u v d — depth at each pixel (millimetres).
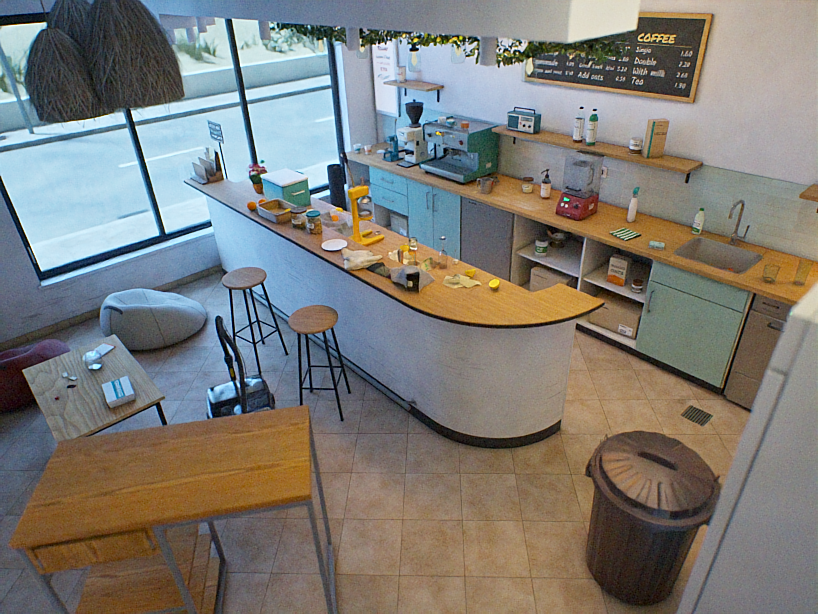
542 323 2849
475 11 1971
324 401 3965
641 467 2400
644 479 2354
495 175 5260
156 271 5309
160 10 3960
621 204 4465
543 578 2769
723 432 3557
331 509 3172
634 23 1968
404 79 5613
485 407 3355
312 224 3854
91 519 1995
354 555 2919
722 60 3565
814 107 3298
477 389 3298
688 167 3794
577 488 3229
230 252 5289
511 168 5169
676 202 4124
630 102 4112
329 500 3226
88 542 1980
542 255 4649
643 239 3958
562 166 4747
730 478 1569
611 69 4099
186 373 4307
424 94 5667
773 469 1460
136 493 2087
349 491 3276
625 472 2399
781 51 3317
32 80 2859
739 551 1635
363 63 6005
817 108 3289
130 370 3675
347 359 4243
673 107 3897
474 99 5204
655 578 2503
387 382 3907
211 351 4545
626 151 4157
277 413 2432
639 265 4463
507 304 3003
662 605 2631
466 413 3423
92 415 3311
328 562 2890
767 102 3467
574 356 4295
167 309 4537
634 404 3811
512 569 2816
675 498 2284
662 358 4022
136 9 2908
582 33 1790
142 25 2926
